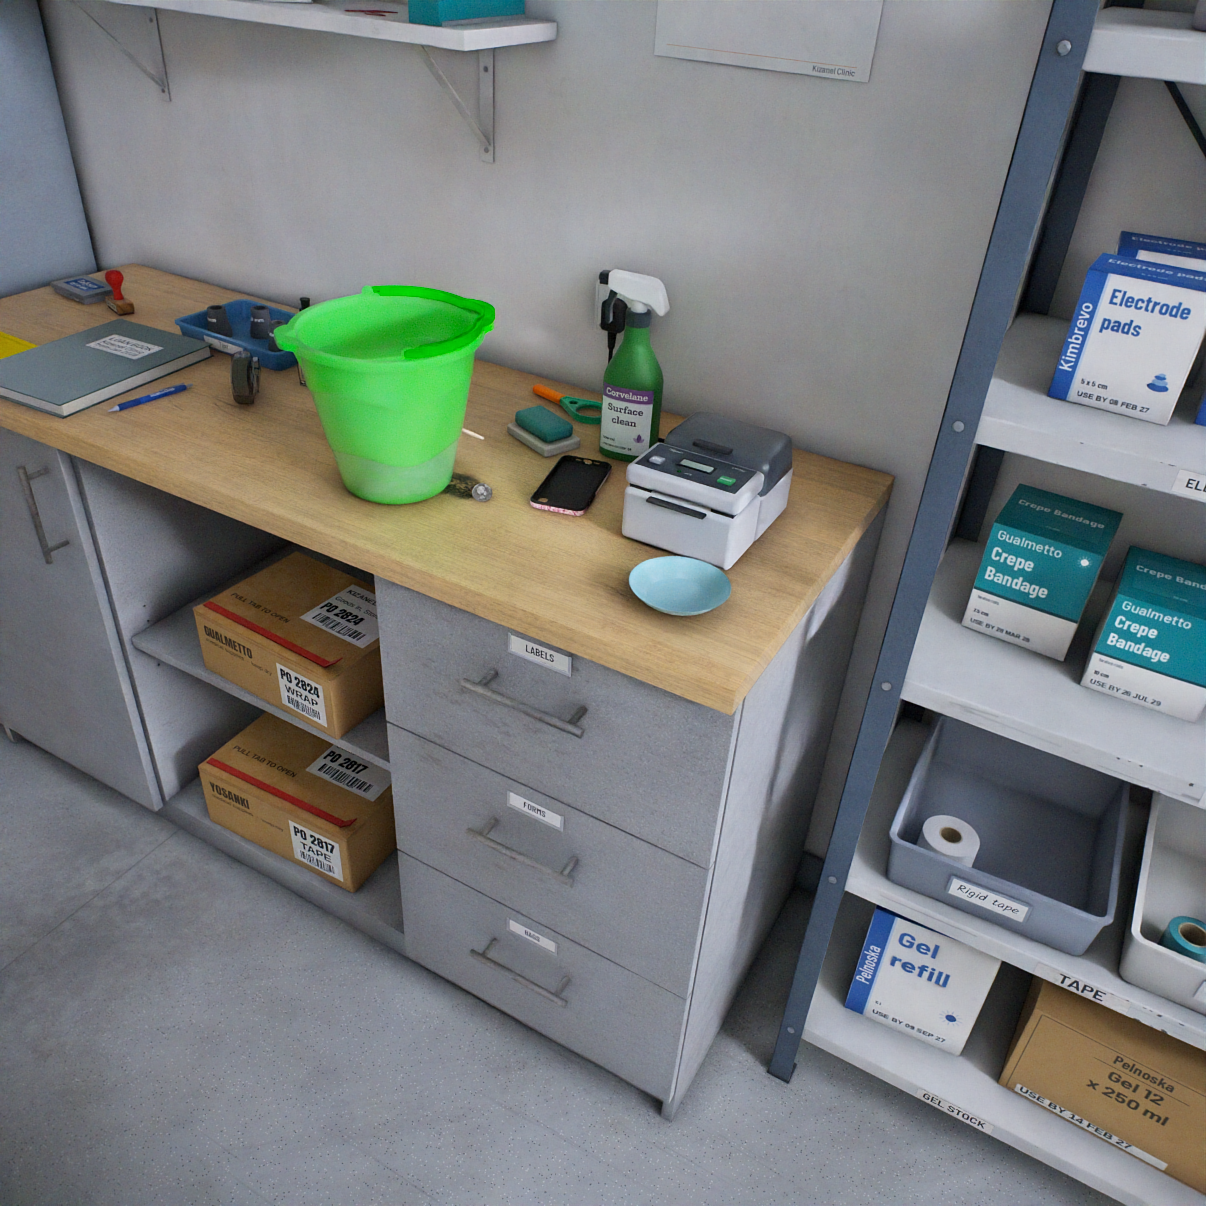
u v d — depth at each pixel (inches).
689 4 51.96
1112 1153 56.30
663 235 58.74
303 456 55.87
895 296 53.84
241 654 62.71
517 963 60.94
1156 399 38.76
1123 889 54.11
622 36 54.52
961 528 57.10
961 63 47.31
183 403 60.62
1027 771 59.05
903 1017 61.00
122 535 65.02
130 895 73.95
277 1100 62.11
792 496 55.21
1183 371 37.84
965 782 59.93
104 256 84.28
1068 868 54.85
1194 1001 47.69
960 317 52.70
